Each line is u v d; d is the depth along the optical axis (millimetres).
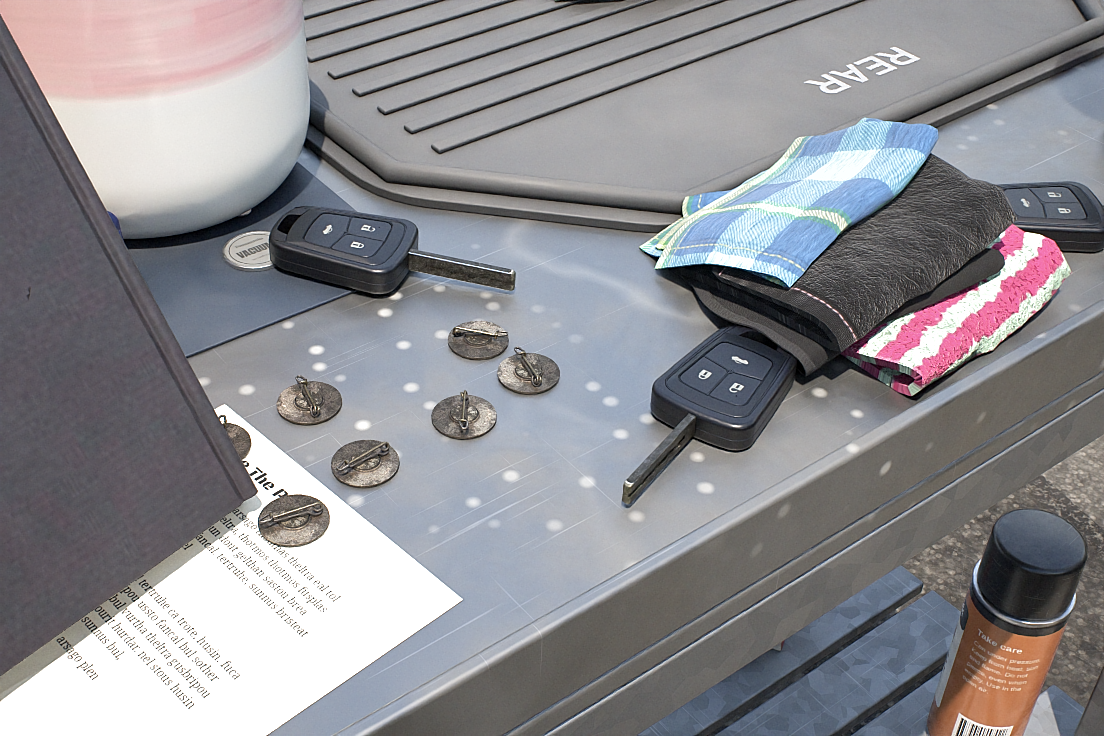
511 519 457
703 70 700
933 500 490
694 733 1001
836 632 1077
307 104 593
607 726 426
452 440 487
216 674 405
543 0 760
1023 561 864
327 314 542
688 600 416
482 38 721
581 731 417
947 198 543
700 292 552
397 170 604
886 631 1079
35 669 404
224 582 432
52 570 401
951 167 558
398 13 741
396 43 714
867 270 514
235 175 559
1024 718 950
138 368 427
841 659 1057
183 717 393
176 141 536
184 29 512
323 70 689
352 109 659
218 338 526
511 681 378
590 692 408
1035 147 659
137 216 553
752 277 527
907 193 550
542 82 680
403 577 436
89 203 423
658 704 440
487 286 559
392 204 605
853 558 474
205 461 439
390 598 429
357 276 545
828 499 439
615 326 541
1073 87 708
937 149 655
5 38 411
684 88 685
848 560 472
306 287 553
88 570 408
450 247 580
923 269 519
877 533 476
